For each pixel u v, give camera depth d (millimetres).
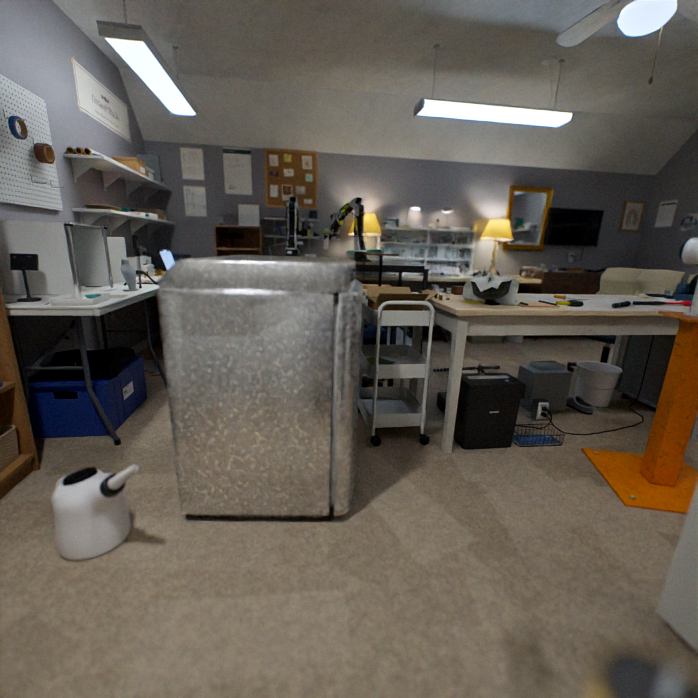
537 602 1157
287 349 1262
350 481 1448
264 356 1267
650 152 4403
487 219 4529
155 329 4065
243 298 1226
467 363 3585
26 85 2113
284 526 1437
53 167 2306
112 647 992
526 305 1900
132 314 3483
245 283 1214
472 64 2999
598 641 1046
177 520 1450
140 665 952
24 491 1589
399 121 3849
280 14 2426
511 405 1983
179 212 4024
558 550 1362
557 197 4582
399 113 3780
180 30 2645
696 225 4218
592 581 1237
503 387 1940
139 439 2032
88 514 1227
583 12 2311
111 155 3109
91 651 980
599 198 4663
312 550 1327
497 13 2347
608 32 2511
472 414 1964
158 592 1151
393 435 2161
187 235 4096
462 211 4460
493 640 1039
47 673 928
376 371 1920
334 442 1378
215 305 1217
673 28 2445
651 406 2694
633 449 2088
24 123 1961
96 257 2199
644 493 1683
